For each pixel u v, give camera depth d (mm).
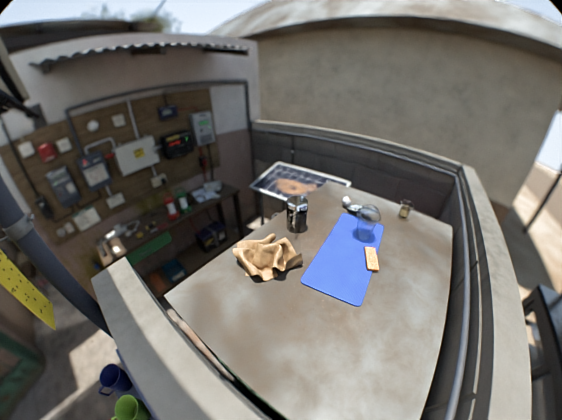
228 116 2067
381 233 840
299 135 2011
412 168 1504
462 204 890
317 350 481
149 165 1629
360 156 1756
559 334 424
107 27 953
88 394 1161
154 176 1708
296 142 2111
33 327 1509
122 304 370
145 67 1176
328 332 519
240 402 251
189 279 660
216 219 2638
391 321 532
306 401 387
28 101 656
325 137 1869
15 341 1004
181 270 2111
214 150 2132
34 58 548
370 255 716
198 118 1714
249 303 593
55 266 286
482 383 248
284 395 398
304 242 805
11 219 193
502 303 344
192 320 543
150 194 1761
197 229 2447
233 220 2909
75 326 1641
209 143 2039
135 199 1655
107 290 395
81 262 1418
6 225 188
